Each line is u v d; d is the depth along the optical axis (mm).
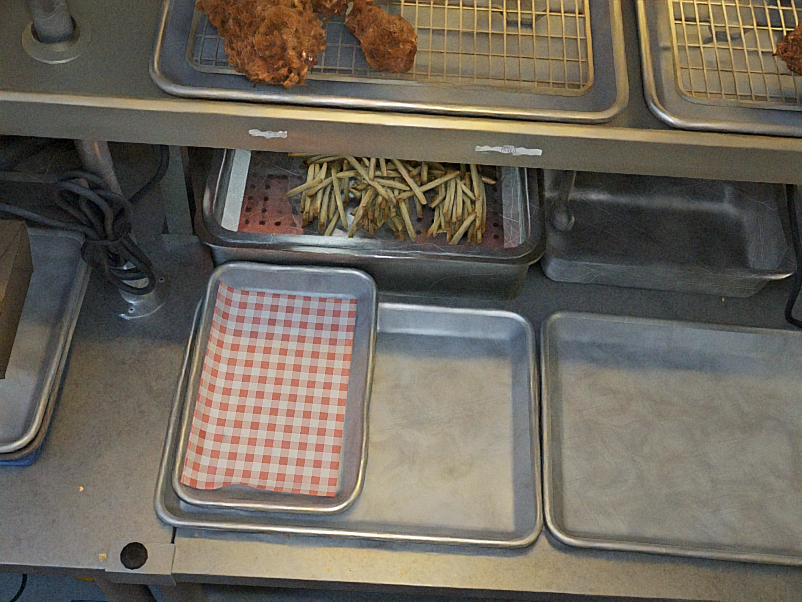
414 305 883
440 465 810
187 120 602
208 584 1129
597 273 912
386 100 606
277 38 582
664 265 876
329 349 850
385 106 606
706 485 812
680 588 761
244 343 849
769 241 930
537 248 858
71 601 1415
